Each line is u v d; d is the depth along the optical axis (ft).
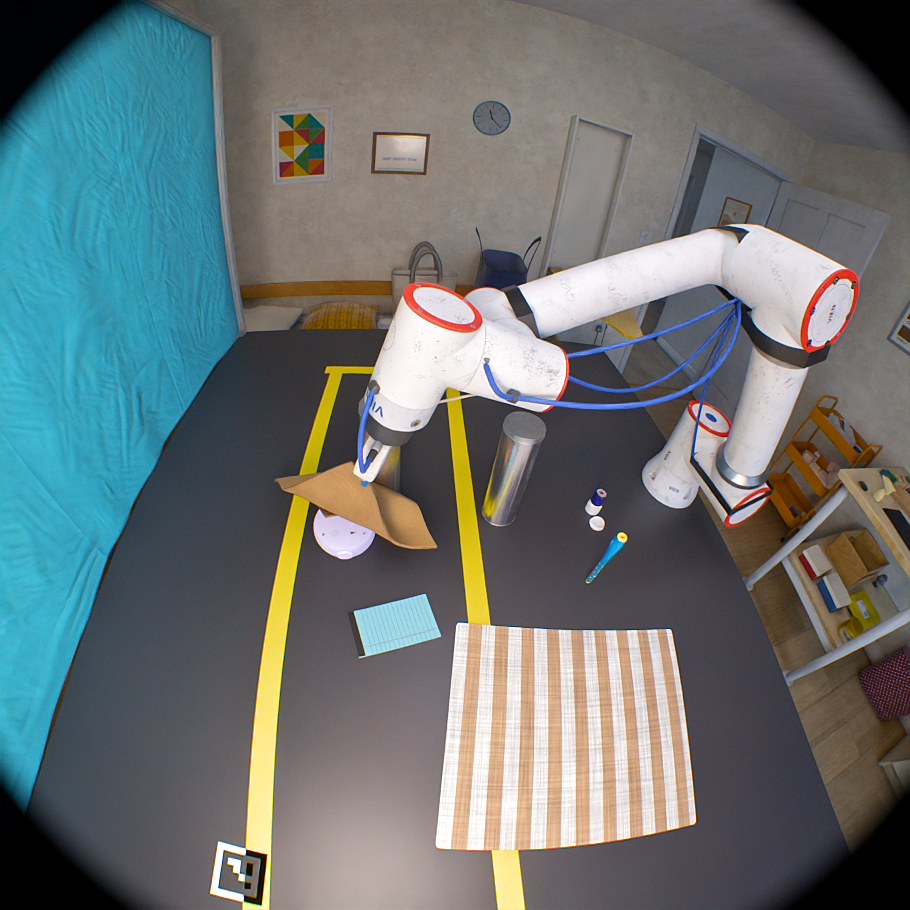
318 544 2.056
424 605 1.863
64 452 1.340
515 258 6.457
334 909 0.760
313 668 1.550
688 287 1.421
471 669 1.648
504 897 0.859
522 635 1.800
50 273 1.078
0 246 0.768
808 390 6.182
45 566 1.139
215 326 3.133
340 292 6.873
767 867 0.811
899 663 3.084
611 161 5.418
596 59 4.019
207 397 2.879
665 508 2.547
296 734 1.302
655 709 1.504
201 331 2.881
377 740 1.350
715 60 3.377
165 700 1.240
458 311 1.112
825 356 1.093
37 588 1.063
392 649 1.680
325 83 4.123
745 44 2.595
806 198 4.795
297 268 6.533
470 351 1.131
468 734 1.411
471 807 1.158
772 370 1.285
